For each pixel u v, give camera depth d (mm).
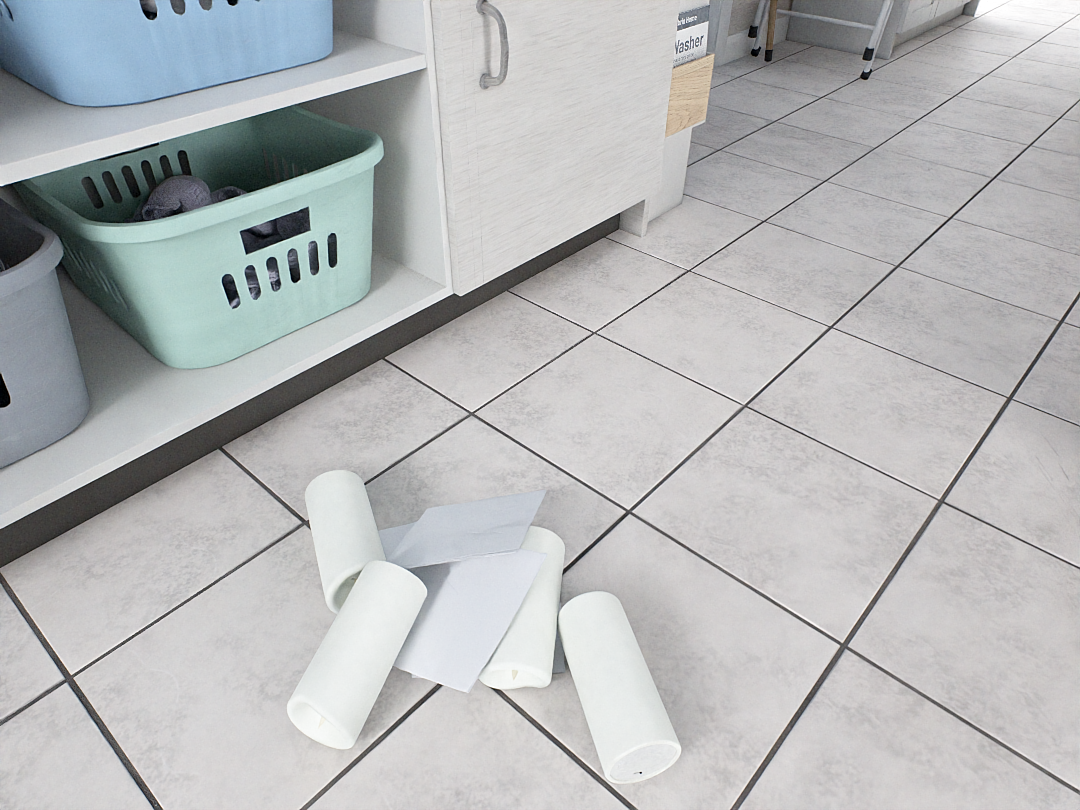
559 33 1130
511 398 1184
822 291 1440
